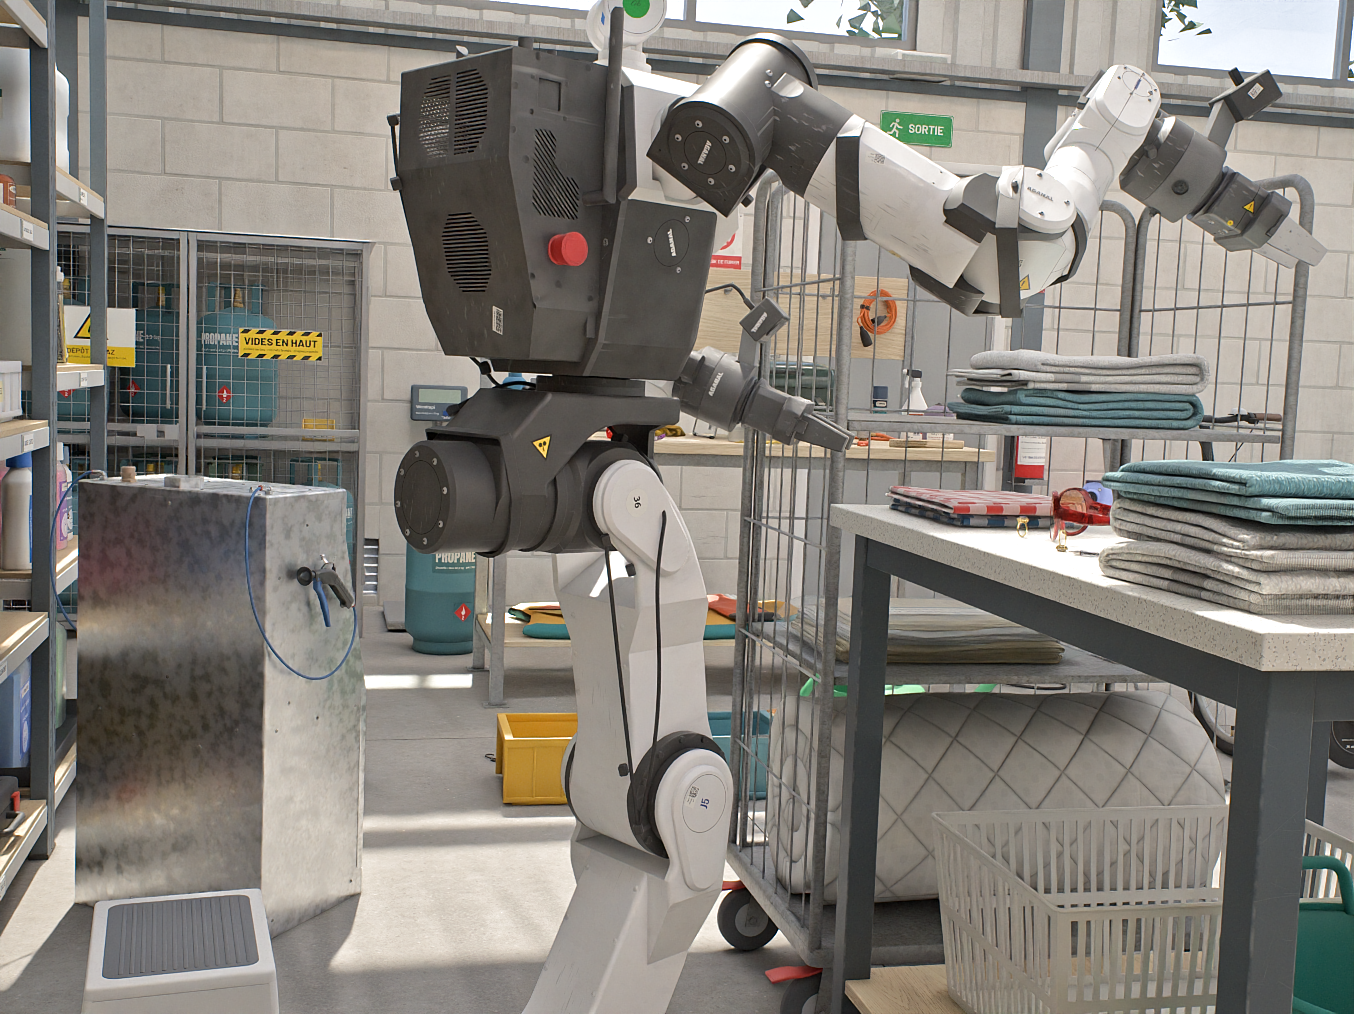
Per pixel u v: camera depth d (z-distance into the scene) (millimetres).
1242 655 1199
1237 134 7193
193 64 6085
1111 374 2484
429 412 6323
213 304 5634
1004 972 2166
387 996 2528
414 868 3162
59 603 2859
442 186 1461
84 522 2830
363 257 5545
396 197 6318
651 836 1614
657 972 1658
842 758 2407
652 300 1485
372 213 6301
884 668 2145
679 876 1614
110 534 2806
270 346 5497
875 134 1357
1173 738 2574
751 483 2751
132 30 6019
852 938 2175
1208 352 7275
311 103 6202
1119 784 2502
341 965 2649
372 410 6382
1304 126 7271
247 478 6290
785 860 2593
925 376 6950
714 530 6786
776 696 4980
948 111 6847
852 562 6958
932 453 4870
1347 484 1302
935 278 1376
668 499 1559
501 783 3821
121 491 2786
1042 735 2524
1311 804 2333
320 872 2879
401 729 4337
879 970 2221
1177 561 1372
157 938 2161
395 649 5522
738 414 1778
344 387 6344
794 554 6871
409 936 2791
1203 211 1538
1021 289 1396
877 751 2156
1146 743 2556
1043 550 1680
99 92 3723
